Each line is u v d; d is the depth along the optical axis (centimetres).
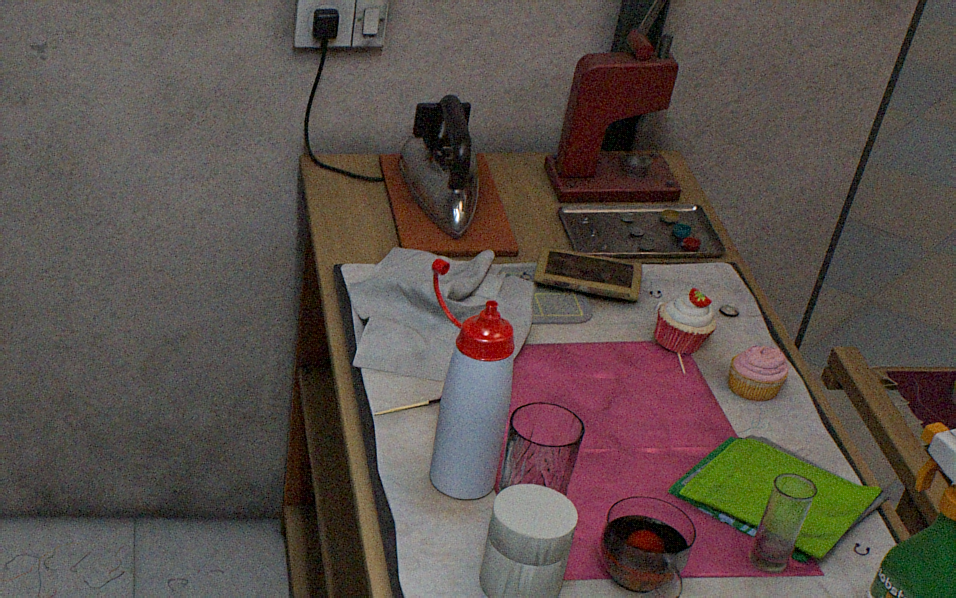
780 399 178.2
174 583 270.0
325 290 201.4
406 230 210.8
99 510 283.4
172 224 243.3
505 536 147.1
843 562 156.7
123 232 244.5
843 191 236.4
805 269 245.4
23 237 245.7
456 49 223.1
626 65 208.1
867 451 296.2
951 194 371.5
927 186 374.8
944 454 137.3
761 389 176.5
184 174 237.4
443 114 212.9
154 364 261.3
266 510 282.0
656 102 211.3
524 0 218.3
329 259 207.5
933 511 177.6
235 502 281.0
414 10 219.5
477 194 216.1
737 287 196.9
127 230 244.3
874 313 332.8
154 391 265.0
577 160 217.1
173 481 278.2
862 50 222.0
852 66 223.6
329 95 228.2
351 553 218.2
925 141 392.5
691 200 217.6
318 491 229.1
